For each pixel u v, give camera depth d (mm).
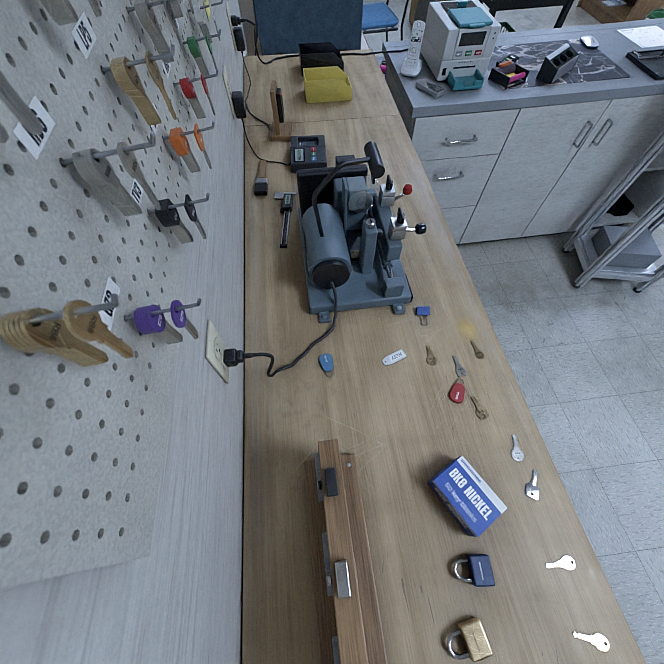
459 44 1303
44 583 193
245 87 1390
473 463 647
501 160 1579
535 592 549
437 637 521
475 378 736
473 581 543
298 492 621
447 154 1511
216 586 447
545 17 3994
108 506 224
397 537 585
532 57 1512
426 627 526
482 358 761
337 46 1860
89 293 229
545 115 1423
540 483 630
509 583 554
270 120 1266
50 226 202
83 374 214
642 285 1917
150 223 334
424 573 560
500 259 2104
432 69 1430
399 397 714
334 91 1306
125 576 263
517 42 1594
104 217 263
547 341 1805
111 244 263
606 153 1633
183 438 394
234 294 751
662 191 1983
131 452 256
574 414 1604
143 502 265
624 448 1527
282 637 520
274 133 1198
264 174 1080
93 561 206
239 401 681
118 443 241
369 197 809
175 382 390
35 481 172
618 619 534
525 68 1376
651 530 1368
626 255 1802
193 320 473
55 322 166
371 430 678
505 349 1780
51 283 200
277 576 558
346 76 1356
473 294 853
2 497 155
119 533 237
